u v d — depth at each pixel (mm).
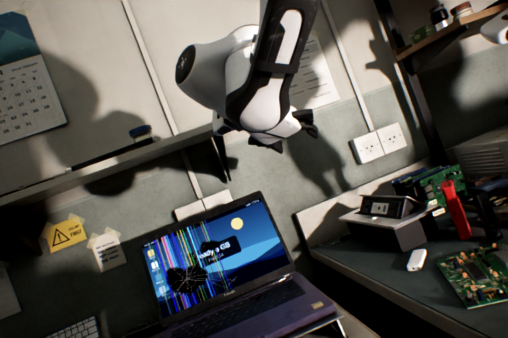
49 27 1055
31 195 827
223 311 776
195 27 1127
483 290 557
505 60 1310
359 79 1211
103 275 1049
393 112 1227
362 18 1223
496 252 631
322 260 1037
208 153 1115
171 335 755
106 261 1050
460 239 785
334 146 1186
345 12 1214
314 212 1130
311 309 636
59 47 1057
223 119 697
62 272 1031
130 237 1066
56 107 1042
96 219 1053
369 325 1178
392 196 895
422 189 982
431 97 1253
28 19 1047
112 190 1063
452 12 974
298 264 1147
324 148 1179
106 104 1072
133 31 1095
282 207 1147
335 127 1189
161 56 1105
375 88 1219
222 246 868
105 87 1074
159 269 849
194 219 892
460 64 1278
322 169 1175
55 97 1045
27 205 1024
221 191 1089
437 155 1161
